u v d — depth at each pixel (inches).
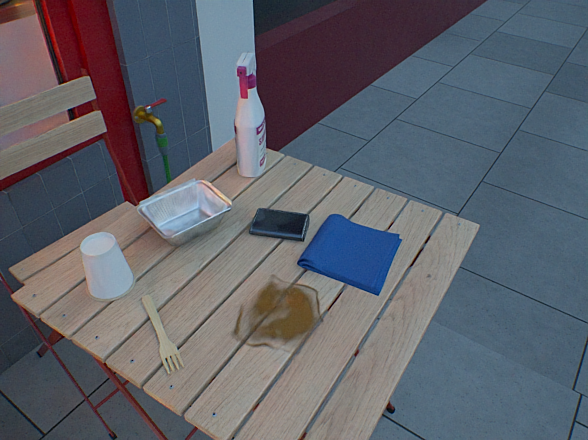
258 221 36.36
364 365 27.87
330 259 33.92
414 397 57.03
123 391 34.54
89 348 28.39
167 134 64.97
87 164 57.57
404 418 55.02
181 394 26.28
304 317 30.41
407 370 59.80
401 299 31.67
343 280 32.72
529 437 53.42
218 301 31.31
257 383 26.88
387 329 29.83
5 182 50.76
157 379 26.94
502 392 57.63
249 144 39.60
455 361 60.86
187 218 37.40
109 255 29.68
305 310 30.84
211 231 36.41
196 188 38.08
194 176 41.75
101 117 51.73
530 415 55.41
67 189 56.55
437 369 59.95
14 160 46.09
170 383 26.77
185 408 25.91
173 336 29.16
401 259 34.49
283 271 33.41
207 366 27.64
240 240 35.71
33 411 54.78
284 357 28.19
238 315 30.46
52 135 48.21
